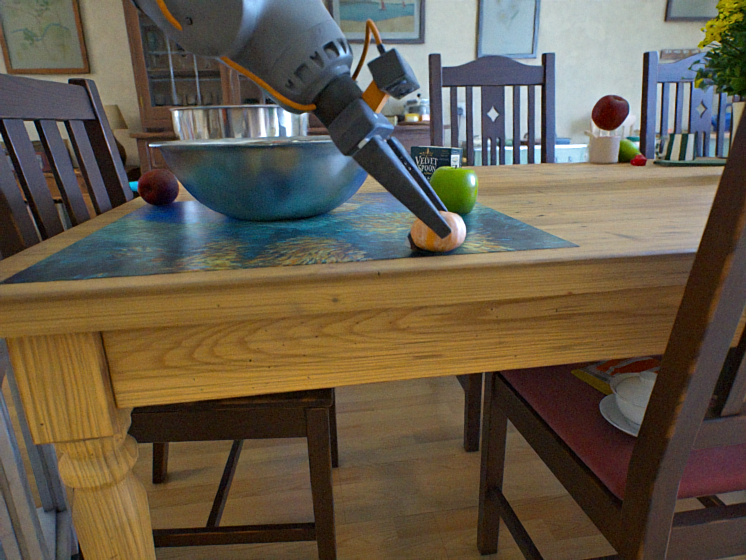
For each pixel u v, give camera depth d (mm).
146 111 2819
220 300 459
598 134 3601
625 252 519
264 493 1263
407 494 1247
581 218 701
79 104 977
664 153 1547
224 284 456
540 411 778
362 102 490
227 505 1226
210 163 634
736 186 400
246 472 1342
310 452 850
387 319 547
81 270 503
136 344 512
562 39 3365
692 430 498
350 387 1761
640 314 596
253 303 464
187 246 593
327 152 646
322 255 536
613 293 582
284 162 629
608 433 692
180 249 579
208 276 474
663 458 511
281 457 1399
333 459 1340
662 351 617
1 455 646
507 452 1394
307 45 475
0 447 644
